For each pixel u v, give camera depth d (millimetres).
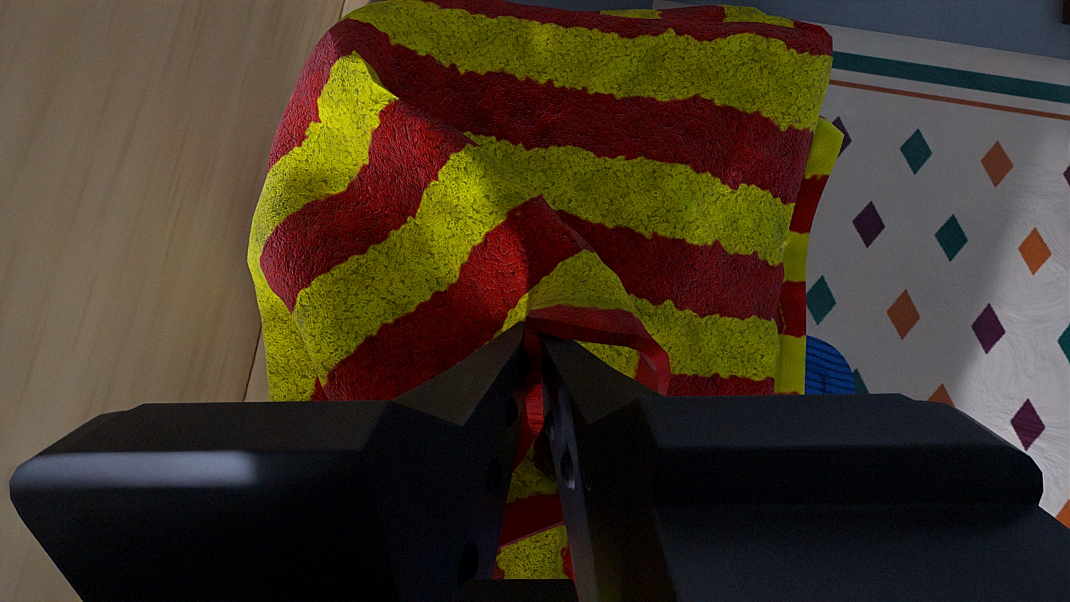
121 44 106
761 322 138
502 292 113
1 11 90
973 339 152
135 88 109
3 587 98
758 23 121
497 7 133
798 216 152
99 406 109
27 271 97
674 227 120
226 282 131
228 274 131
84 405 106
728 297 131
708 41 122
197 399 127
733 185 124
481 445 64
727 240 127
